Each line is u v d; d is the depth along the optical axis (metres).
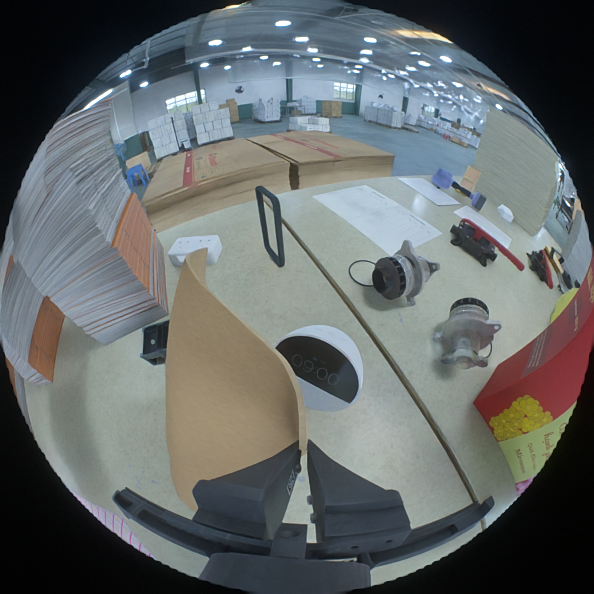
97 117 0.136
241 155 0.843
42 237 0.120
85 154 0.153
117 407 0.234
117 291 0.253
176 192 0.633
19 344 0.129
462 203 0.648
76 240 0.167
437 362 0.280
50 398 0.200
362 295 0.366
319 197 0.604
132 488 0.154
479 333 0.232
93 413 0.217
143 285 0.281
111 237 0.209
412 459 0.197
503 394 0.172
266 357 0.144
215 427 0.168
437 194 0.664
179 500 0.162
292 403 0.137
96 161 0.173
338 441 0.224
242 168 0.701
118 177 0.265
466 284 0.378
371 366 0.285
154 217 0.650
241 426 0.165
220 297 0.371
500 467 0.143
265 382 0.149
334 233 0.482
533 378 0.124
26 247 0.098
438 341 0.297
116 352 0.296
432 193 0.665
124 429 0.214
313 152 0.859
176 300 0.196
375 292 0.370
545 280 0.379
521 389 0.142
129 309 0.287
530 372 0.133
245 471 0.068
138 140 3.431
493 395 0.189
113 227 0.222
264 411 0.156
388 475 0.189
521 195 0.543
